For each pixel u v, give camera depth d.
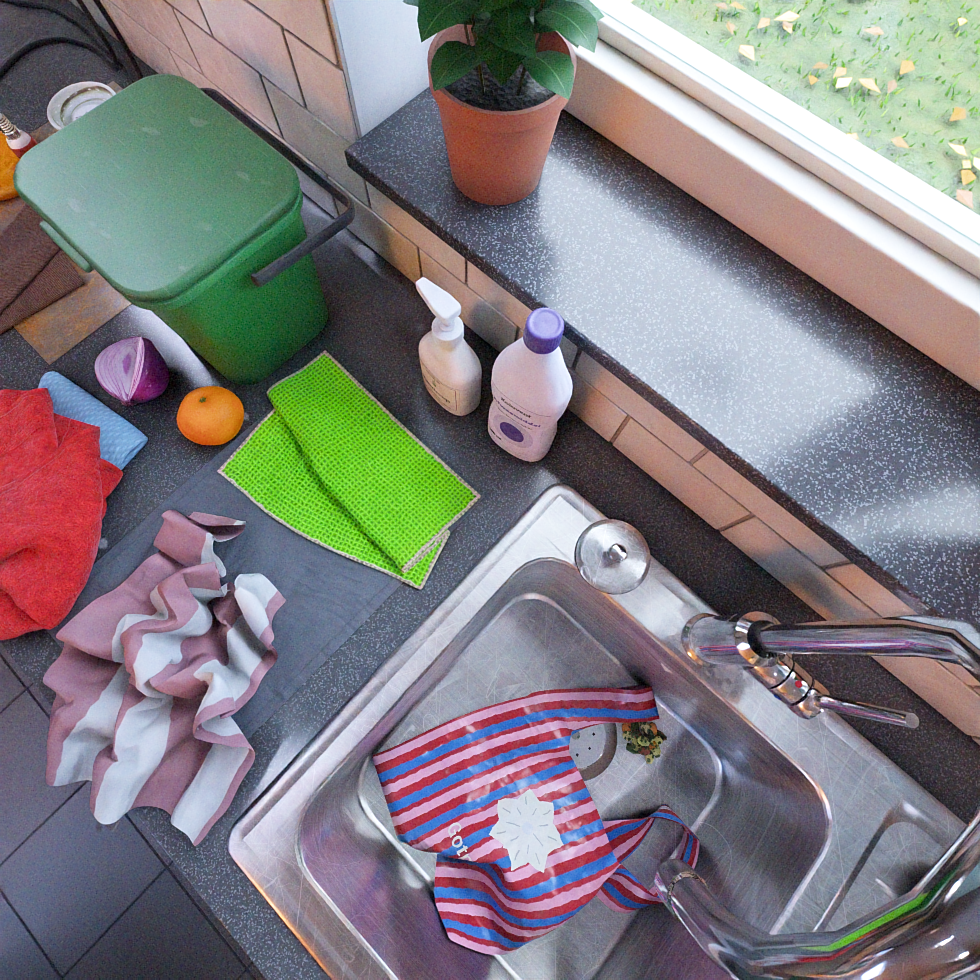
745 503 0.502
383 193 0.520
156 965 1.203
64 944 1.212
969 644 0.239
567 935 0.622
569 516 0.583
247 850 0.485
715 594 0.562
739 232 0.491
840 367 0.451
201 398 0.570
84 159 0.467
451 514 0.578
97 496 0.547
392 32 0.472
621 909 0.608
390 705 0.524
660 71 0.466
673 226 0.493
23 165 0.464
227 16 0.524
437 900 0.613
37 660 0.534
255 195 0.458
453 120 0.423
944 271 0.414
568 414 0.621
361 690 0.526
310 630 0.545
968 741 0.523
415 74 0.522
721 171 0.464
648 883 0.638
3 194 0.682
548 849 0.610
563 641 0.719
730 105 0.446
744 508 0.511
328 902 0.476
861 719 0.528
